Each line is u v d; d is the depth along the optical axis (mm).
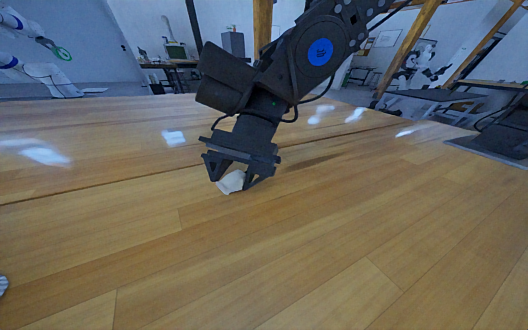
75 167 274
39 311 124
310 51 143
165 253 164
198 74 5841
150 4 4381
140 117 490
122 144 347
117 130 405
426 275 156
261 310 130
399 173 298
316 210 218
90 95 1488
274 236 184
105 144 344
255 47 2769
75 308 127
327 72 159
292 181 266
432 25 5536
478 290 148
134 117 487
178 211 207
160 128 426
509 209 233
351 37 147
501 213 226
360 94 5739
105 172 267
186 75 5910
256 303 134
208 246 171
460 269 162
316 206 224
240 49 5088
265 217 205
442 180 285
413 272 158
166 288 140
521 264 169
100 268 150
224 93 173
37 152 308
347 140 410
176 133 404
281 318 127
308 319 127
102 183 246
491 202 244
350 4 130
